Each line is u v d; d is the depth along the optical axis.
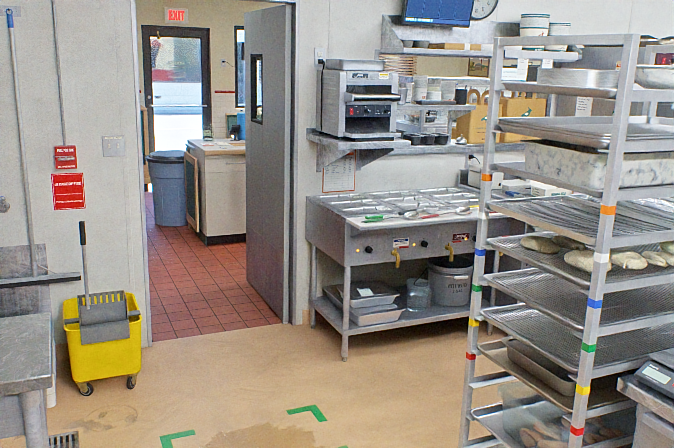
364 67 3.636
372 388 3.406
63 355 3.614
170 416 3.086
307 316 4.204
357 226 3.308
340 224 3.498
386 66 10.243
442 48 3.843
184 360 3.657
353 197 3.938
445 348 3.909
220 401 3.233
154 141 9.147
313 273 4.037
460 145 4.328
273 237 4.242
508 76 8.664
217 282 4.933
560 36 1.671
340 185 4.062
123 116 3.432
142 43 8.693
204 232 5.880
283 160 3.932
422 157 4.269
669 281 1.769
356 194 4.029
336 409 3.191
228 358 3.697
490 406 2.244
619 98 1.513
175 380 3.429
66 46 3.240
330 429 3.017
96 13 3.259
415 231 3.633
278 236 4.141
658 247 2.100
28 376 1.622
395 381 3.488
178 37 8.933
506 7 4.249
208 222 5.783
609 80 1.737
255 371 3.553
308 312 4.200
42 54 3.205
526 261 1.886
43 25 3.176
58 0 3.175
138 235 3.624
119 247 3.597
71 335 3.102
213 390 3.338
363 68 3.635
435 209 3.549
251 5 9.166
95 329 3.117
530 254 1.980
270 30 3.967
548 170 1.832
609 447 1.842
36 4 3.141
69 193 3.417
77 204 3.448
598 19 4.589
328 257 4.163
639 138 1.596
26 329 1.895
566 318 1.767
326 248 3.712
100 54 3.313
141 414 3.096
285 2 3.684
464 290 4.025
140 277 3.688
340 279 4.242
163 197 6.413
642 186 1.794
